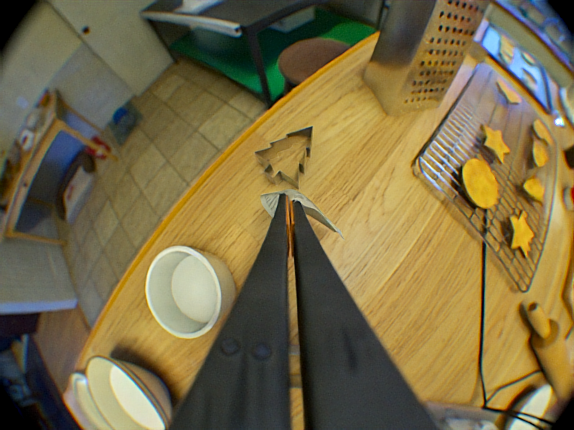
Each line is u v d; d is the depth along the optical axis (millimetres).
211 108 1395
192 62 1582
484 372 153
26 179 684
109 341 206
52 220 1391
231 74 1170
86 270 1221
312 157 235
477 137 206
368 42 277
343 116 244
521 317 160
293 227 86
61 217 1257
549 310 148
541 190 171
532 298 162
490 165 196
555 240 171
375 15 1319
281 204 100
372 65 219
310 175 231
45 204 1238
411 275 197
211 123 1360
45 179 1186
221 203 233
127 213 1279
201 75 1510
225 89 1428
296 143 241
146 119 1467
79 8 471
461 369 161
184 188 1266
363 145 233
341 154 233
